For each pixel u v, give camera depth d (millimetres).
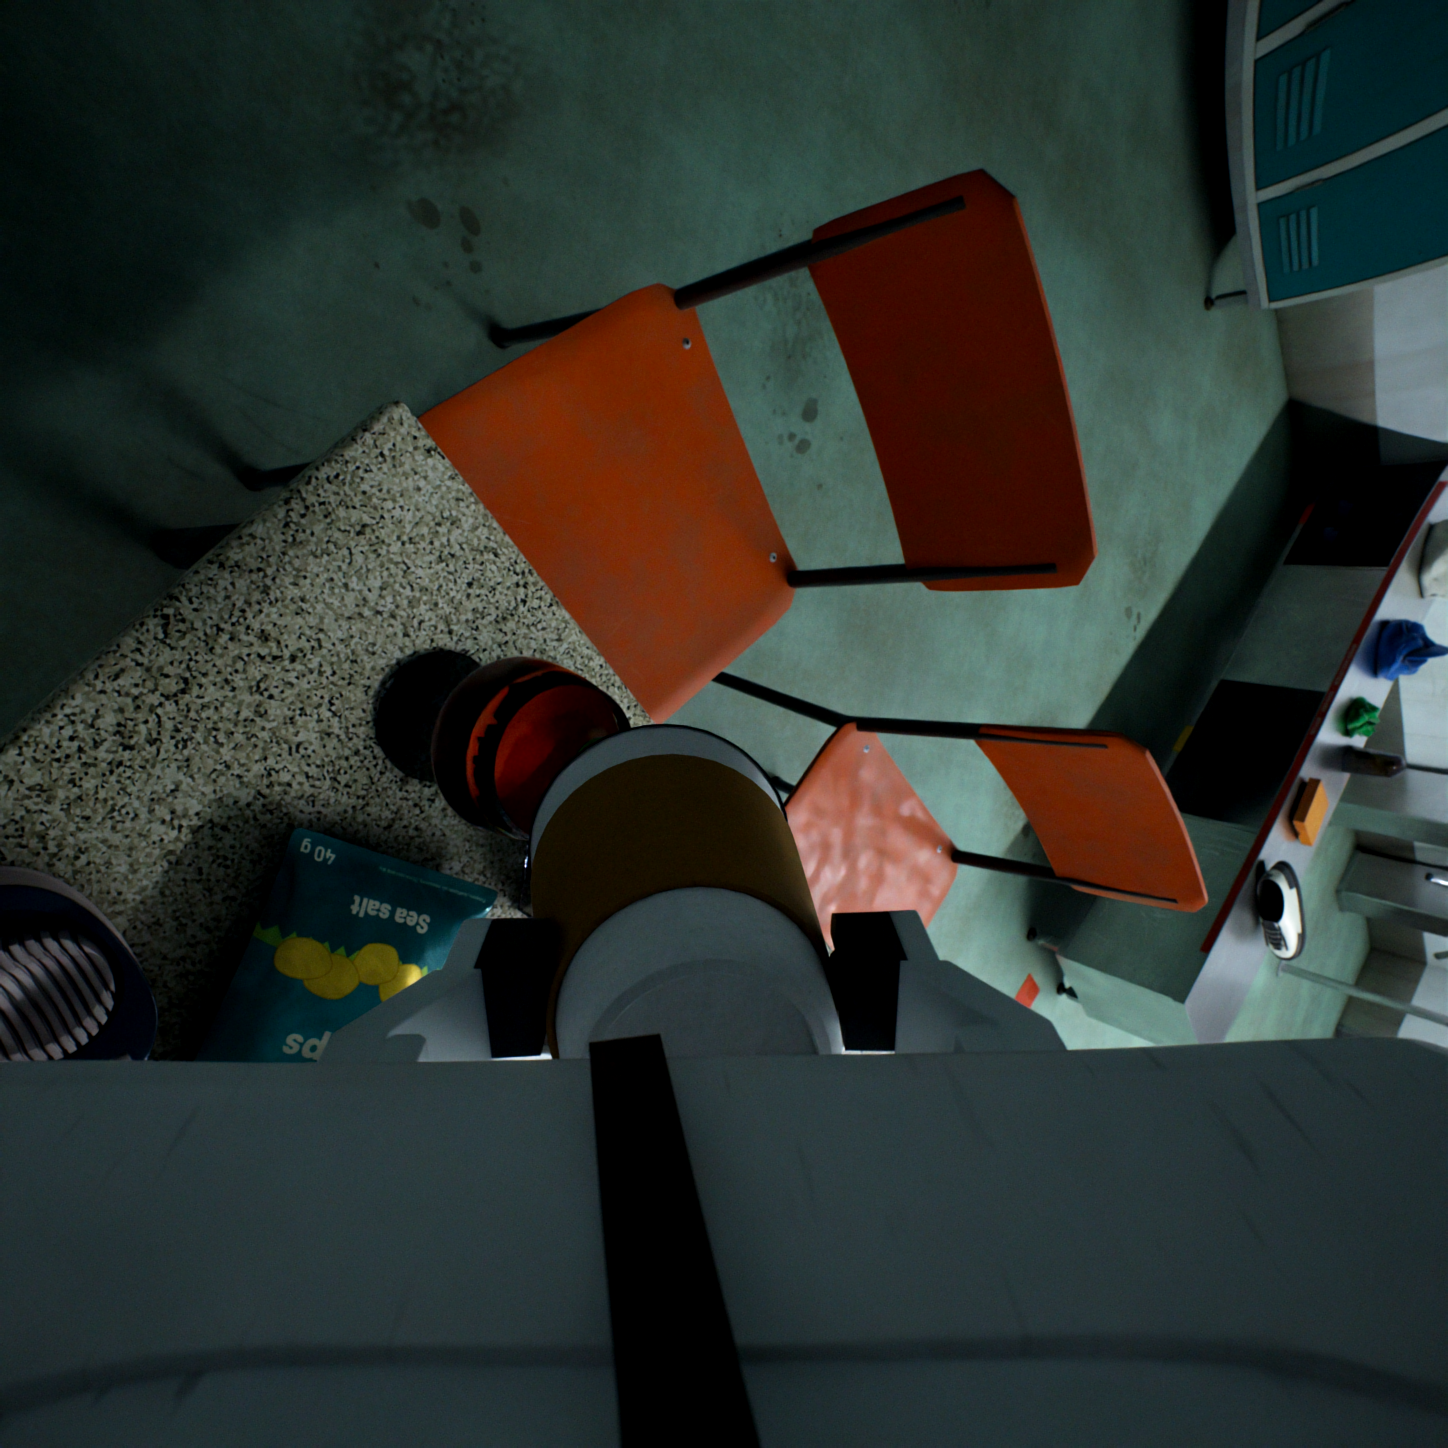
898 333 816
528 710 438
